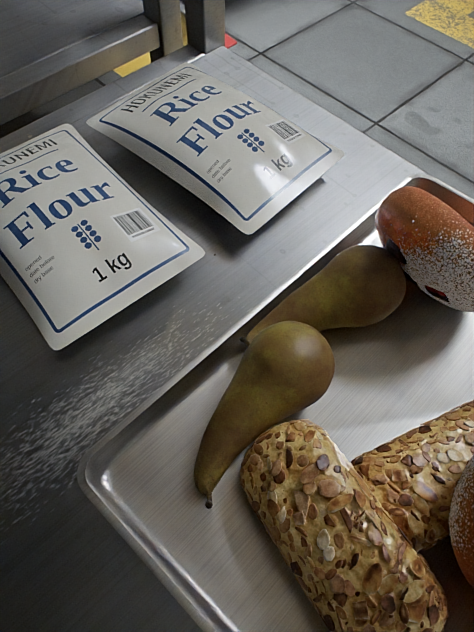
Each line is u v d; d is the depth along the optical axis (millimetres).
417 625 273
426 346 416
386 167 587
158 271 462
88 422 420
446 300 384
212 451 341
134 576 362
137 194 507
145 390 436
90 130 606
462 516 283
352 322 395
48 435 413
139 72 668
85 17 732
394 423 379
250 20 1142
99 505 325
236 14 1154
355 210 551
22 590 356
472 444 338
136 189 558
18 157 516
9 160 514
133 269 455
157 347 458
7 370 442
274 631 306
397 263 390
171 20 737
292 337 346
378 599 279
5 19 723
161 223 482
